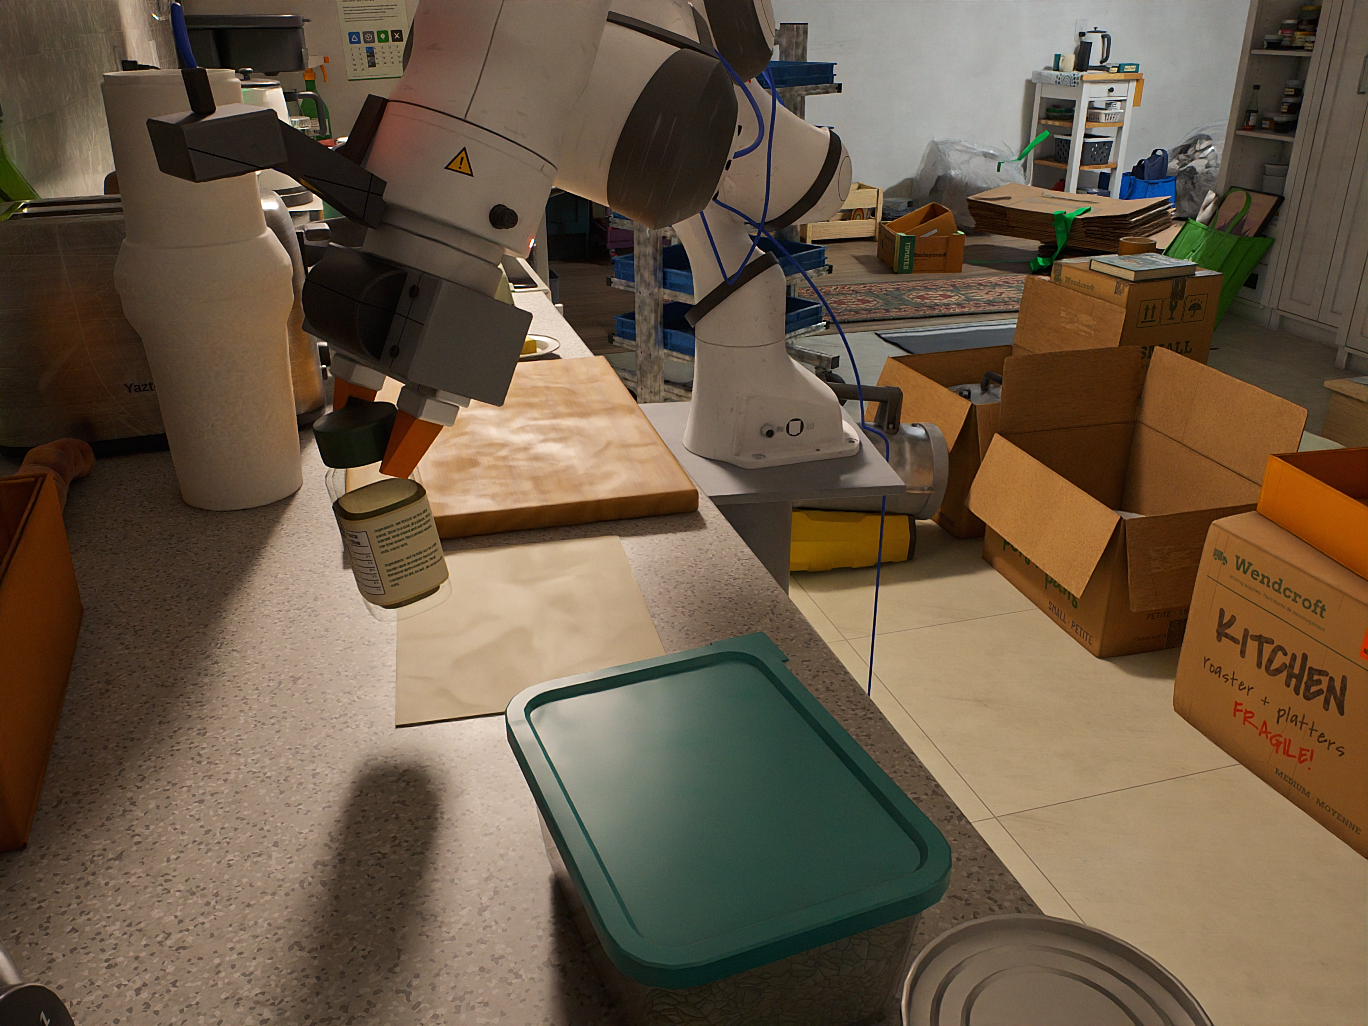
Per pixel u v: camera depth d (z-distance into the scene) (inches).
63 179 63.99
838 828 15.48
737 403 52.75
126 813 20.21
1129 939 64.40
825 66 131.97
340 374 23.03
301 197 83.28
